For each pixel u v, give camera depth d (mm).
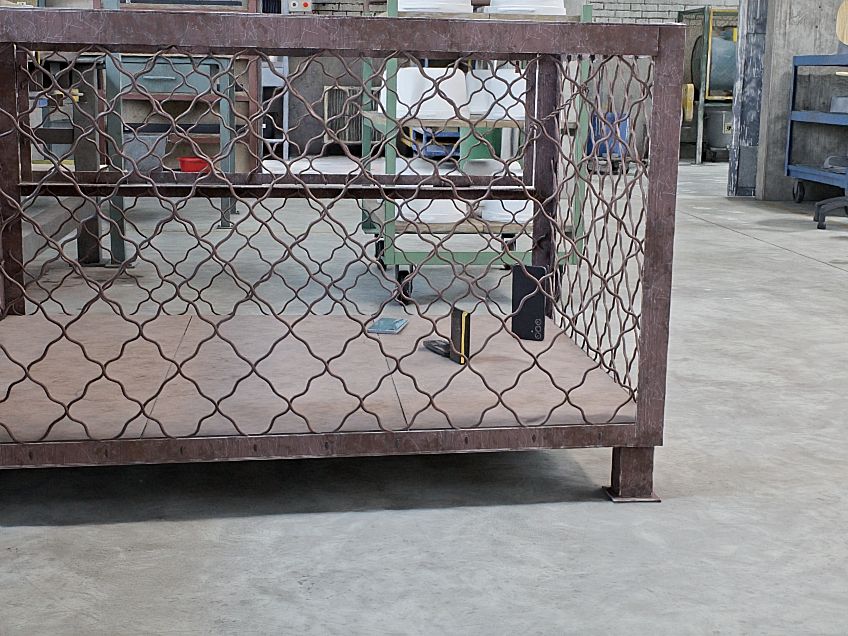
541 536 2021
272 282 4421
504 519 2096
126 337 2776
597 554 1949
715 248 5532
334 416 2167
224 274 4576
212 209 6727
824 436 2622
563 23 2007
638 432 2166
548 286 3124
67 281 4363
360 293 4231
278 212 6641
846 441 2589
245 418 2144
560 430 2141
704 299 4237
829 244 5740
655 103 2062
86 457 2007
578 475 2335
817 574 1886
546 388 2389
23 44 2895
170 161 7825
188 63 5772
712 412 2796
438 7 3853
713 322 3837
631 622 1707
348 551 1942
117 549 1933
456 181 3052
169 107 7763
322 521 2071
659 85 2057
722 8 11681
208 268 4709
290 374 2463
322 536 2003
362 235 5756
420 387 2379
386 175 3033
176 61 5764
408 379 2440
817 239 5915
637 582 1843
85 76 4598
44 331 2824
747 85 7830
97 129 1914
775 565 1918
